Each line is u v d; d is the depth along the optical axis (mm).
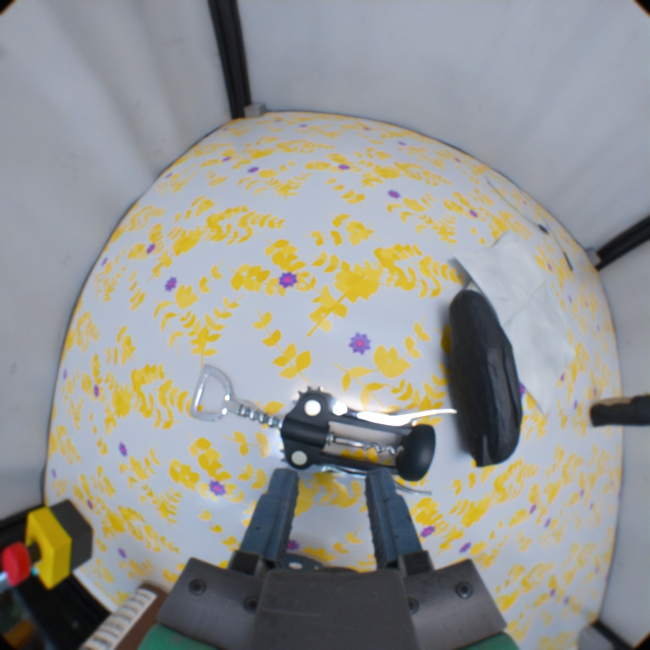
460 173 270
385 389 161
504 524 104
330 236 204
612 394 141
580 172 141
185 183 241
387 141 286
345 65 198
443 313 182
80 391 138
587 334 183
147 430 139
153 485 120
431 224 216
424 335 175
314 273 190
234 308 178
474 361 126
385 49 142
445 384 162
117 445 127
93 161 112
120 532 82
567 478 107
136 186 220
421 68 161
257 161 251
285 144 269
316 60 194
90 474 103
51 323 129
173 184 244
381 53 153
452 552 101
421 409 156
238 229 206
